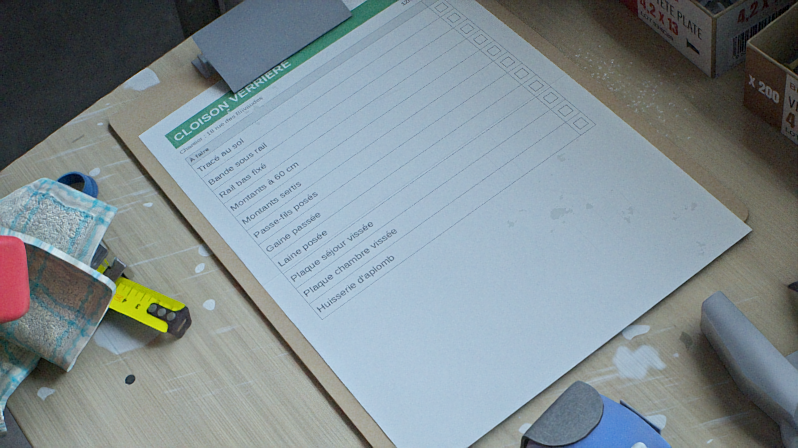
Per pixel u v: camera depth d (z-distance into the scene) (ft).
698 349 1.862
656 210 1.977
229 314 2.053
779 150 2.002
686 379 1.843
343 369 1.949
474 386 1.891
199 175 2.195
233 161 2.195
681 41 2.105
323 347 1.975
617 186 2.013
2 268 1.555
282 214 2.116
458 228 2.033
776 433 1.776
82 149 2.301
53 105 5.959
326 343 1.977
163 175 2.214
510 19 2.233
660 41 2.157
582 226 1.989
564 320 1.915
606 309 1.910
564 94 2.124
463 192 2.065
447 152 2.111
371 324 1.978
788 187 1.966
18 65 6.162
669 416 1.821
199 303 2.076
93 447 1.985
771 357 1.753
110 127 2.314
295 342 1.991
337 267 2.042
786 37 1.990
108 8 6.226
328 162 2.151
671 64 2.128
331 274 2.038
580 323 1.908
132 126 2.289
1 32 6.323
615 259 1.949
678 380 1.845
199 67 2.322
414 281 2.000
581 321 1.909
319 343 1.980
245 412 1.960
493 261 1.990
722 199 1.966
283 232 2.097
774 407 1.739
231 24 2.288
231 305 2.061
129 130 2.286
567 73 2.147
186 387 2.003
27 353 2.068
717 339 1.800
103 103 2.349
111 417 2.005
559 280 1.950
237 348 2.019
